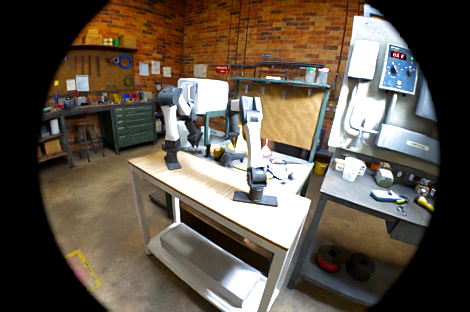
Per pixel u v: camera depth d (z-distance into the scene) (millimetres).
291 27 2848
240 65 3527
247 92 1490
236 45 3491
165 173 929
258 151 750
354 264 1052
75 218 1536
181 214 1828
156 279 1155
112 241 1389
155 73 3877
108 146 3372
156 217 1742
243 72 3413
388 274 1048
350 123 1057
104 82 3019
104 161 2750
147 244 1271
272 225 643
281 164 1278
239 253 1452
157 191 2055
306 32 2749
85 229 1443
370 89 982
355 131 1093
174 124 971
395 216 692
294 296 1132
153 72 3828
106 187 2100
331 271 1095
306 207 762
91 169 2461
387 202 793
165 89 917
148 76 3760
